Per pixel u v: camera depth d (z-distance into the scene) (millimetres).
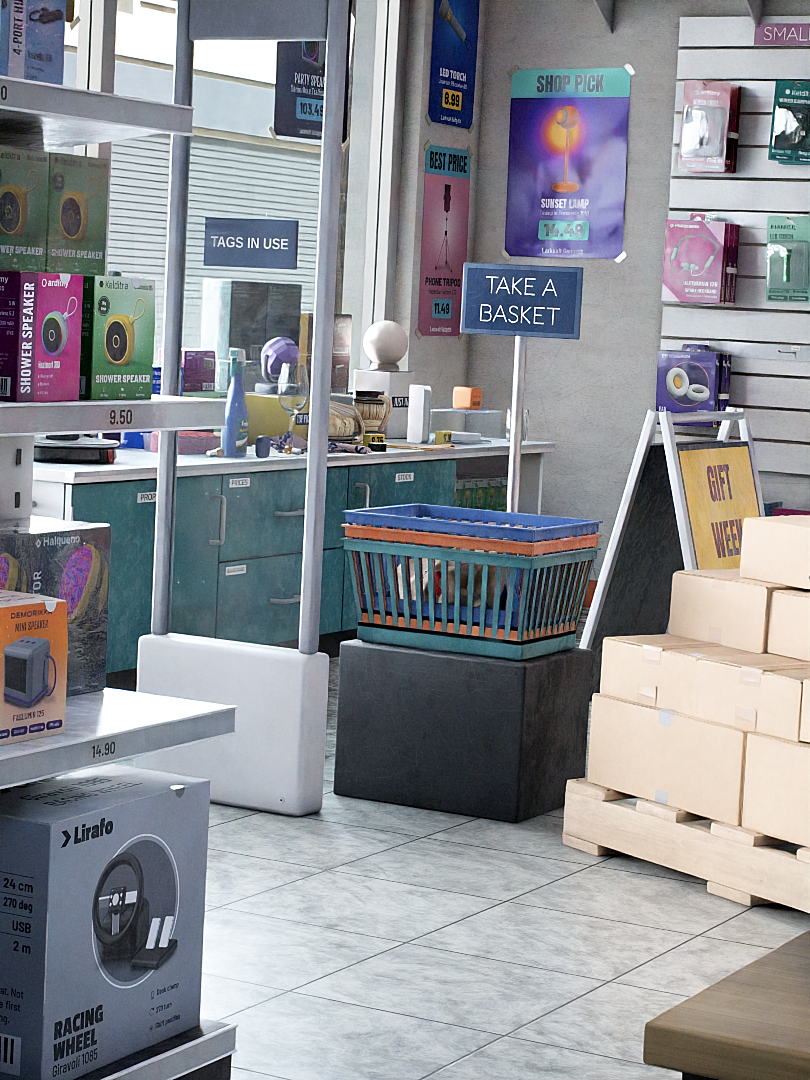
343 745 4835
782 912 4079
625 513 5217
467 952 3728
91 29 6464
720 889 4160
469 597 4700
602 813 4411
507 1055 3227
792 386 7705
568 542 4751
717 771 4194
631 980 3619
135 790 2704
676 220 7700
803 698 4046
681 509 5156
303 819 4613
